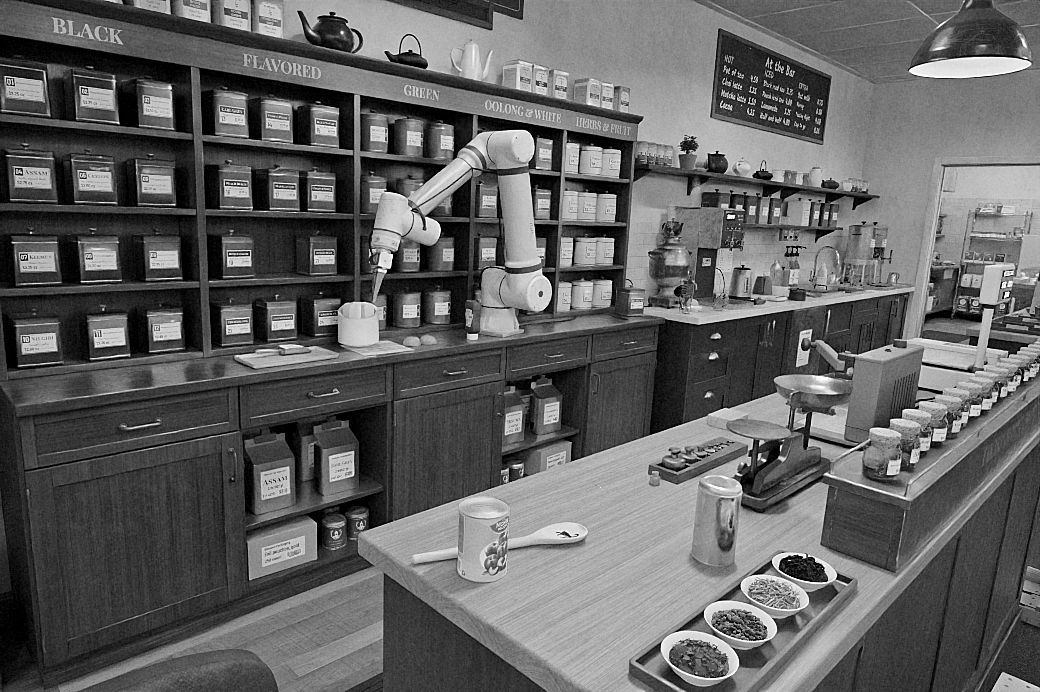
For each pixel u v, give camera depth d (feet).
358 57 8.344
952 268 35.637
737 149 16.470
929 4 13.797
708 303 14.174
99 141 7.244
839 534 3.702
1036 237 33.204
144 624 6.965
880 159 21.726
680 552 3.637
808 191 19.364
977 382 4.993
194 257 7.665
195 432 6.999
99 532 6.537
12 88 6.210
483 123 10.833
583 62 12.248
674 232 13.378
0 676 6.480
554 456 11.448
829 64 19.175
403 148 9.375
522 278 9.412
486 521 3.193
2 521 7.251
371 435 9.076
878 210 21.925
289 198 8.244
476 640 3.121
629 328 11.831
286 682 6.829
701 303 14.293
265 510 8.052
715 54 15.129
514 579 3.297
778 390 4.736
